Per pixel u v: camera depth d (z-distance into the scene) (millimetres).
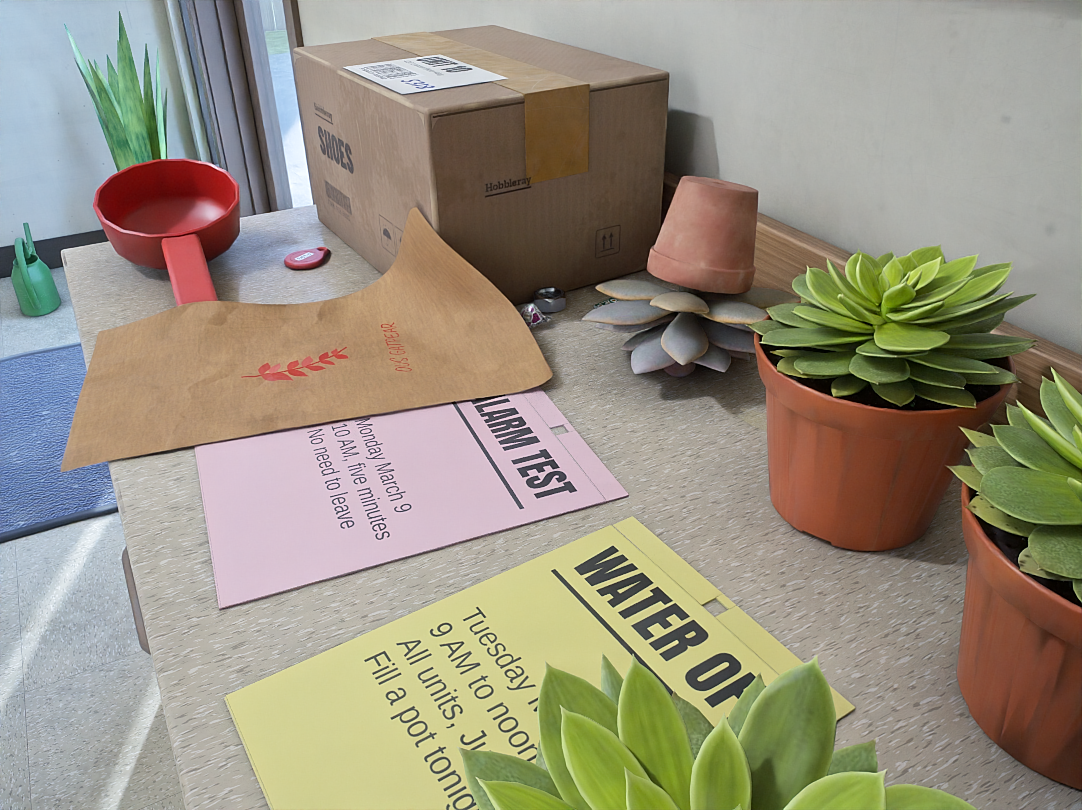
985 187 441
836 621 356
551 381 522
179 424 485
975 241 454
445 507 420
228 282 652
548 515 414
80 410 501
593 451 460
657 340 501
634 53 668
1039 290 430
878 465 357
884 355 331
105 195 666
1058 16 389
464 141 532
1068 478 260
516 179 563
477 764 187
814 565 384
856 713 318
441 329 567
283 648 349
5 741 1335
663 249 489
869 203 508
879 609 361
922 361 348
